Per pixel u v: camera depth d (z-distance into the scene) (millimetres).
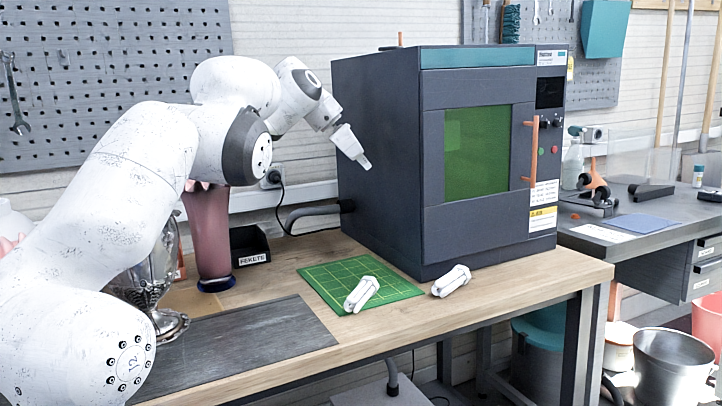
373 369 1938
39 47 1215
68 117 1275
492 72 1074
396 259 1230
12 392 405
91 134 1307
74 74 1260
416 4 1671
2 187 1260
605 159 2282
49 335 393
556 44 1157
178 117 563
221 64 680
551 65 1165
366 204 1350
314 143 1617
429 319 965
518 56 1114
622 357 2152
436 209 1088
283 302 1071
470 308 1003
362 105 1275
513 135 1141
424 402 1357
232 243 1427
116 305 428
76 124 1302
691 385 1823
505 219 1189
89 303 421
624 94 2241
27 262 466
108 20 1267
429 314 985
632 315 2641
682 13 2298
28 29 1197
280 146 1567
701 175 1870
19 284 456
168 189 537
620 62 2157
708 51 2451
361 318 983
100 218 477
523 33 1881
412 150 1074
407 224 1148
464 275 1102
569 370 1280
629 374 2161
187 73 1379
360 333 924
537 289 1081
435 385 1905
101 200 483
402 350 1003
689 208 1629
